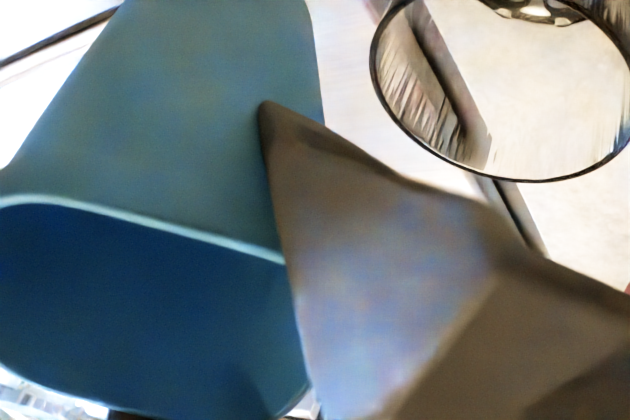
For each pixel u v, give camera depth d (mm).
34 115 533
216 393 141
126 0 147
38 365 131
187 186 96
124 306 147
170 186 95
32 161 93
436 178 416
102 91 107
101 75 112
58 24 419
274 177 90
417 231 51
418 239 50
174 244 161
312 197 74
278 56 132
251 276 156
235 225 94
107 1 384
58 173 90
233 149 106
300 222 74
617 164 325
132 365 140
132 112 104
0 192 89
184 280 157
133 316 147
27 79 490
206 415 138
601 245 384
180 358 145
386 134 399
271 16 142
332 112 400
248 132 111
